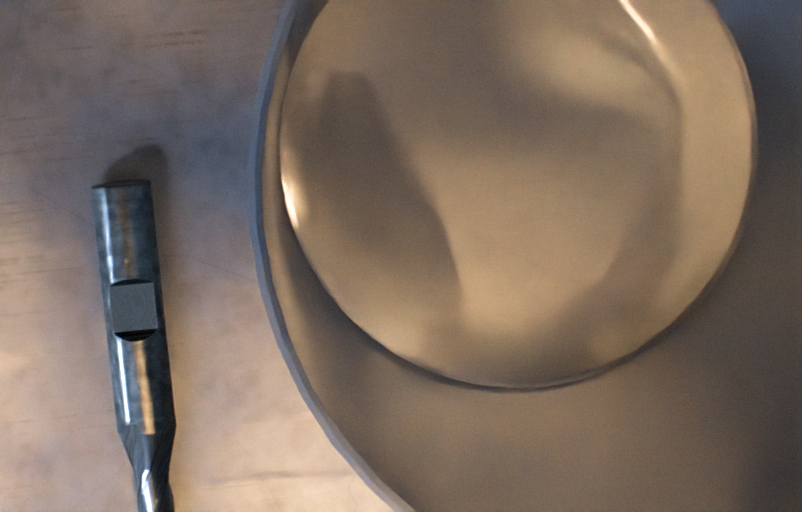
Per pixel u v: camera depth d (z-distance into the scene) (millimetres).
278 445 344
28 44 333
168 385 333
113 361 332
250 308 341
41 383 338
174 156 337
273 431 343
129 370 330
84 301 338
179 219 338
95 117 335
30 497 340
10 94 333
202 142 337
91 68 334
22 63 333
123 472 341
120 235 328
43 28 333
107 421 340
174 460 342
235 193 339
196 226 339
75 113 334
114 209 327
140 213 328
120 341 330
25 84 333
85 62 334
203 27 336
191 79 336
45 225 336
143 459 333
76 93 334
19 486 339
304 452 344
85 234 337
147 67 335
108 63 334
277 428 343
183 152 337
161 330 332
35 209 335
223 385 342
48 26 333
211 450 342
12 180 334
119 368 331
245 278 340
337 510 346
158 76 335
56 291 337
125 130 336
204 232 339
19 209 335
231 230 339
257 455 343
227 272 340
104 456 340
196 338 340
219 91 337
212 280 340
